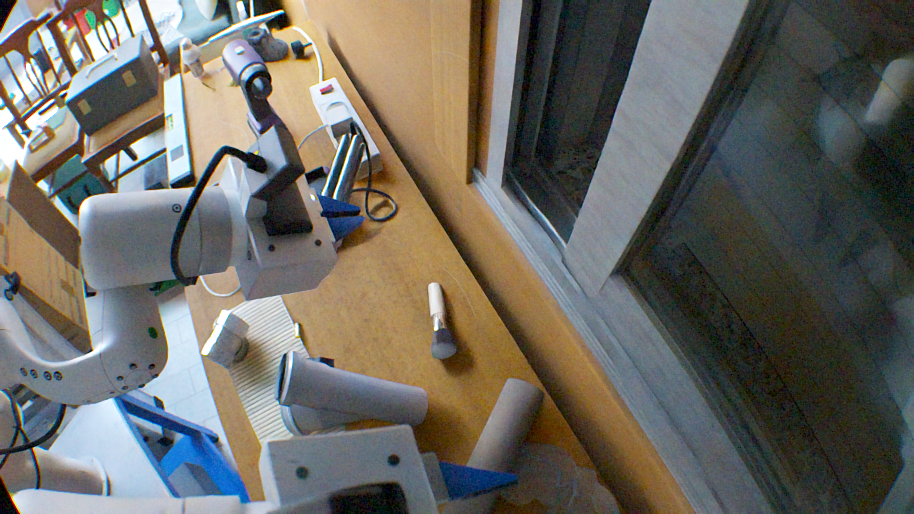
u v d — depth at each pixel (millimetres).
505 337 617
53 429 283
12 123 1500
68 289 1026
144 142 1848
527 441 546
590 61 448
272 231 354
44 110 1863
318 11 1063
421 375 587
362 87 949
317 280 408
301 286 401
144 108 1316
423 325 623
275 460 178
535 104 427
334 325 619
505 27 342
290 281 380
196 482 912
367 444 205
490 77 415
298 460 183
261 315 617
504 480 245
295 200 370
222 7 1733
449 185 685
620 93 473
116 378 275
